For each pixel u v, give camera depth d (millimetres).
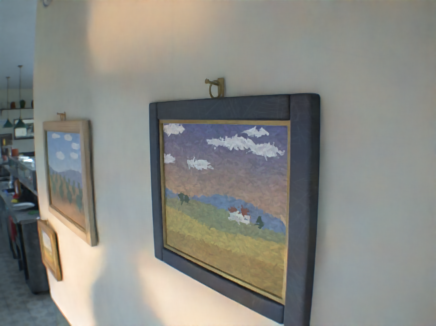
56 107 1252
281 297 466
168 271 722
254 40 489
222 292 548
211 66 563
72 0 1075
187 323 688
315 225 423
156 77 692
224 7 528
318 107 405
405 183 346
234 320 574
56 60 1230
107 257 978
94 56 934
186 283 674
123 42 793
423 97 322
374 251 378
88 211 990
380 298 373
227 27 527
